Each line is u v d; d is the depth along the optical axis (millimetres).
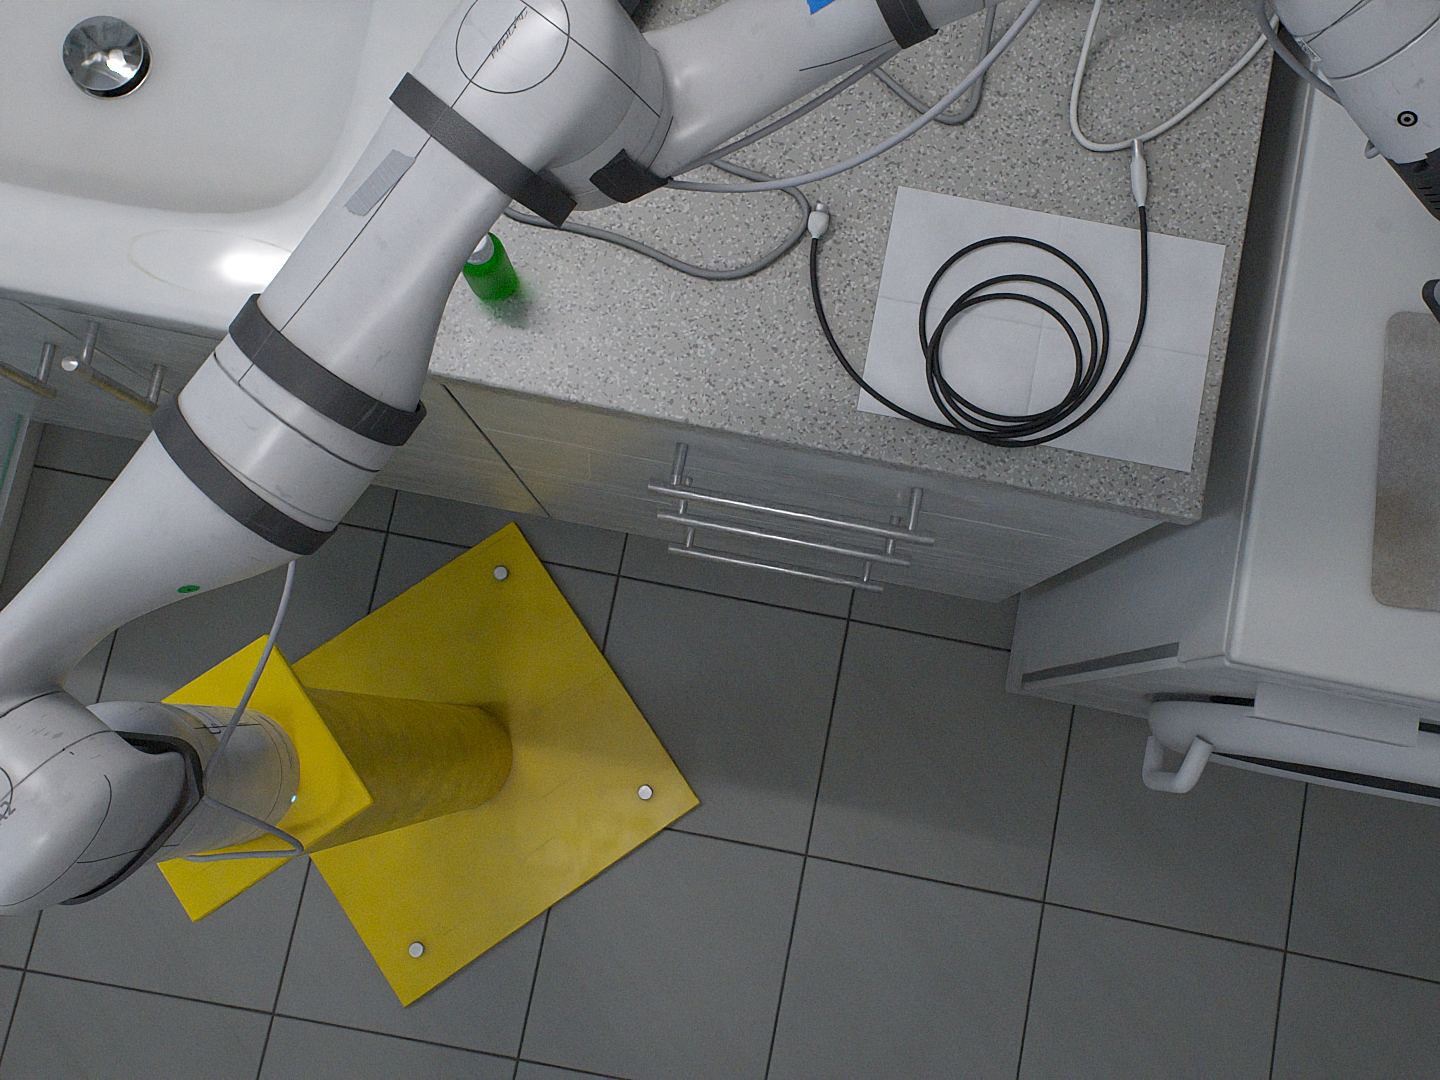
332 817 980
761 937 1806
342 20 1168
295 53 1169
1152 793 1838
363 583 1859
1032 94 1053
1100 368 1021
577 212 1036
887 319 1028
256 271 1014
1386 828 1836
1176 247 1038
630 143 671
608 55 632
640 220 1036
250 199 1150
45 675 701
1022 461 1016
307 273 648
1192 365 1027
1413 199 1057
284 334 644
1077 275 1035
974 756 1840
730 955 1802
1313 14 636
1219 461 1123
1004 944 1809
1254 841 1832
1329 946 1815
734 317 1027
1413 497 1022
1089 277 1034
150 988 1787
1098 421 1020
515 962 1797
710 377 1021
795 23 659
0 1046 1776
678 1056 1785
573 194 689
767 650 1854
